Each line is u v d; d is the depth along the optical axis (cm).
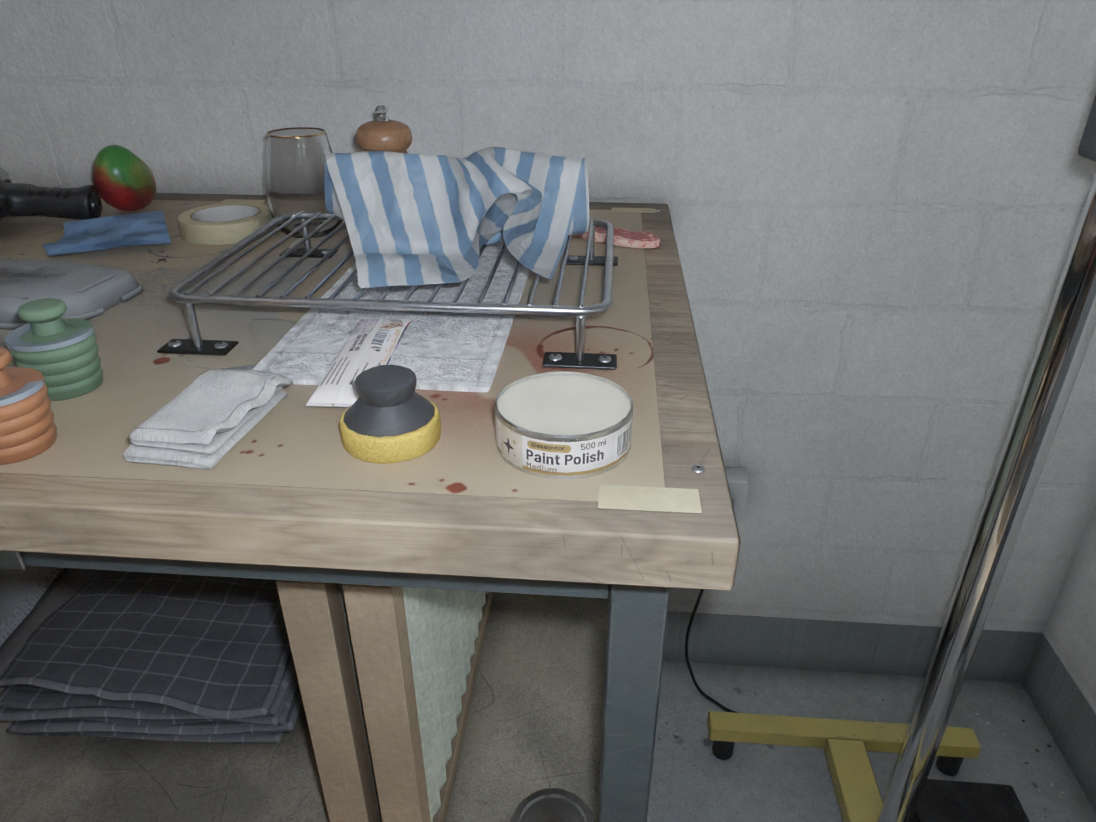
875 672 148.7
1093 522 127.4
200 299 61.7
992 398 119.1
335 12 100.1
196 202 107.9
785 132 102.8
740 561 138.3
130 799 98.9
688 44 98.7
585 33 99.0
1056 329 68.9
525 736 107.3
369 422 48.4
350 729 76.5
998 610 139.0
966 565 83.5
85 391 57.0
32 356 54.0
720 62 99.4
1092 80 97.0
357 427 48.6
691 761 131.9
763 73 99.6
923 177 104.2
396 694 73.4
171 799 98.9
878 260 110.1
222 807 97.9
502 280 78.2
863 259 110.2
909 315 113.7
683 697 143.8
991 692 144.9
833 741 126.2
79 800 98.7
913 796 99.5
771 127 102.7
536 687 114.8
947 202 105.5
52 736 107.1
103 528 45.5
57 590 130.6
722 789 127.3
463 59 101.6
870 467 126.7
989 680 147.3
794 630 145.1
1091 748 125.5
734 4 96.1
